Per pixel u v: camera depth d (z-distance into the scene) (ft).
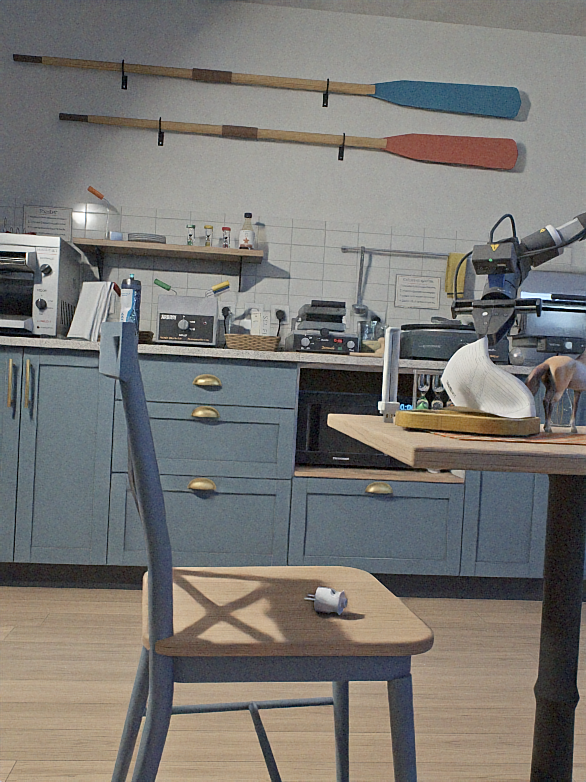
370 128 11.067
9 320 8.798
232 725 5.686
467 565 9.233
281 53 10.918
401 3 10.636
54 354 8.709
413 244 11.150
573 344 9.655
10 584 8.926
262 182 10.943
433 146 10.972
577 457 2.771
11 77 10.580
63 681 6.317
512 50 11.232
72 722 5.596
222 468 8.924
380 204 11.112
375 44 11.040
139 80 10.743
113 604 8.461
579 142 11.365
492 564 9.263
